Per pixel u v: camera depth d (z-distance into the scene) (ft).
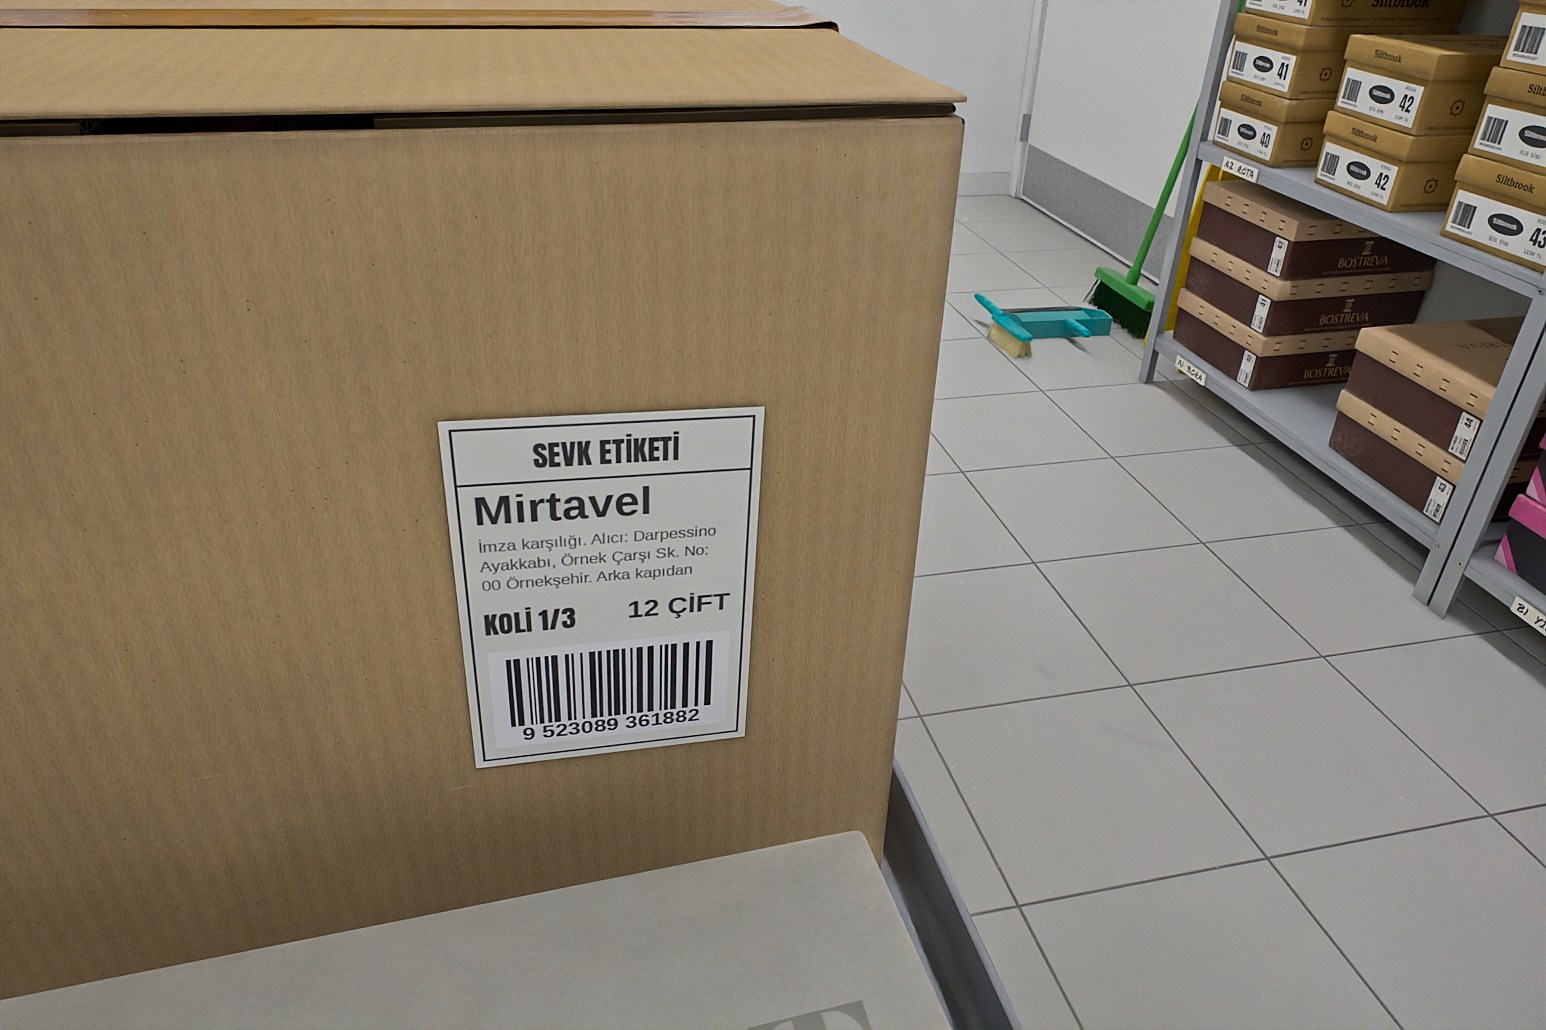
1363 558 6.230
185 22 1.248
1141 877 4.201
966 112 12.426
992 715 4.984
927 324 1.123
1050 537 6.333
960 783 4.607
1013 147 12.778
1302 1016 3.706
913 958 1.052
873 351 1.125
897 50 11.884
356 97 0.919
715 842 1.449
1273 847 4.350
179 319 0.946
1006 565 6.066
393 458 1.060
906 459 1.204
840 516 1.224
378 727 1.218
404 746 1.241
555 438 1.084
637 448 1.112
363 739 1.222
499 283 0.996
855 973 1.036
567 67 1.075
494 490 1.098
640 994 1.011
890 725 1.415
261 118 1.122
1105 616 5.673
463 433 1.058
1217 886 4.174
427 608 1.154
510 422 1.064
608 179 0.970
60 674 1.092
